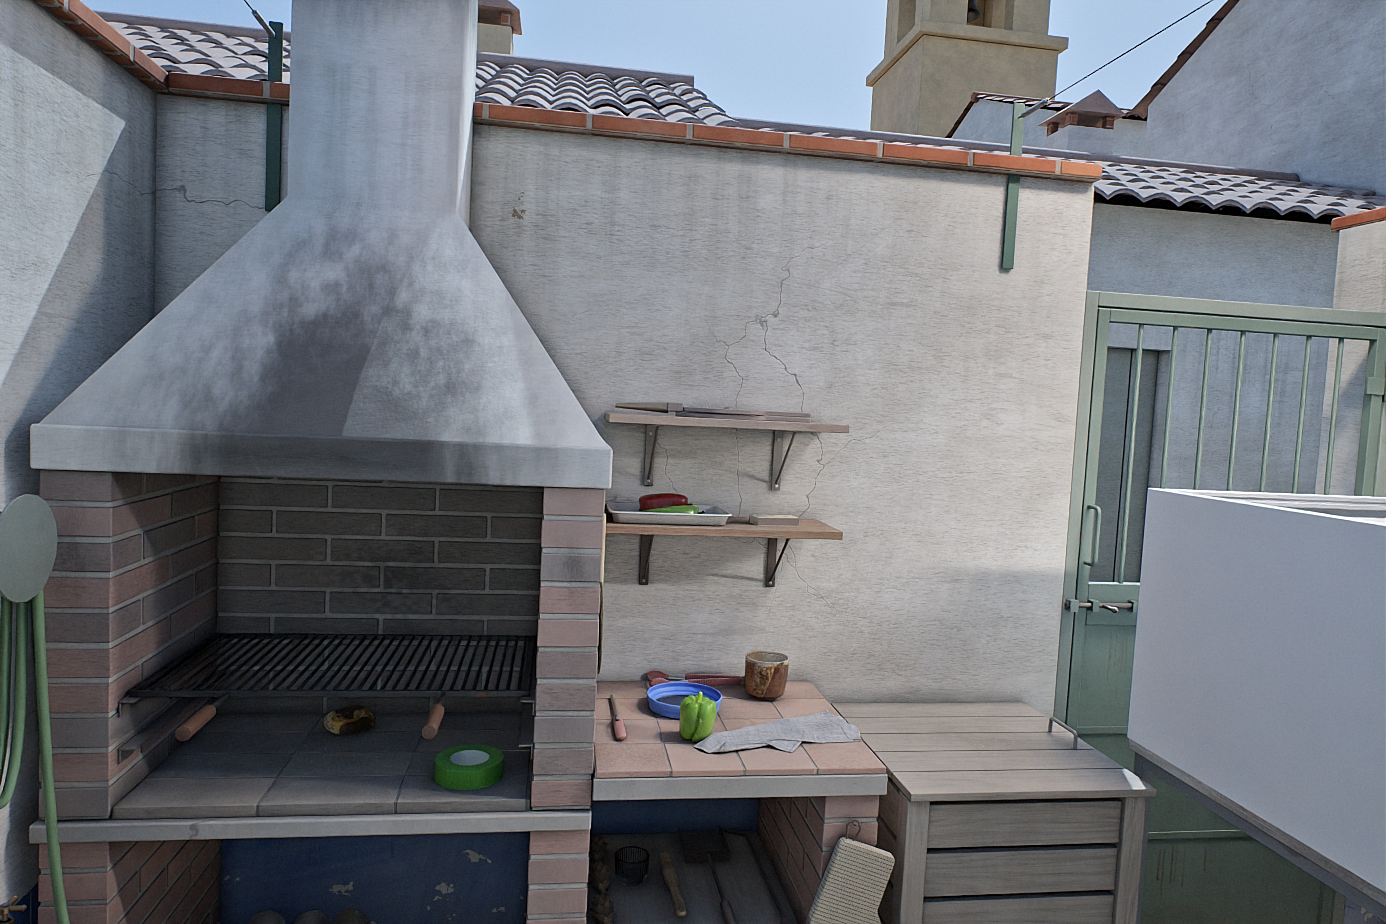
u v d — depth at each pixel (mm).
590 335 2235
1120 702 2548
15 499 1344
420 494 2134
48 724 1467
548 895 1745
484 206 2174
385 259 1797
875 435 2367
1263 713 1700
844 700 2406
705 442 2298
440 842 2267
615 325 2242
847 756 1871
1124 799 1937
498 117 2131
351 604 2128
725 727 2006
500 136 2168
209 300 1697
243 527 2078
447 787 1761
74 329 1740
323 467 1614
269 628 2105
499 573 2177
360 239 1808
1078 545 2479
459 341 1745
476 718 2145
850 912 1817
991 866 1907
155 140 2048
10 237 1528
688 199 2248
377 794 1718
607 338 2241
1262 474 2566
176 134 2058
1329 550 1569
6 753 1442
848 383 2345
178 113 2056
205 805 1640
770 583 2342
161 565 1786
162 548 1786
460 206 1952
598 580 1715
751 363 2302
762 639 2359
